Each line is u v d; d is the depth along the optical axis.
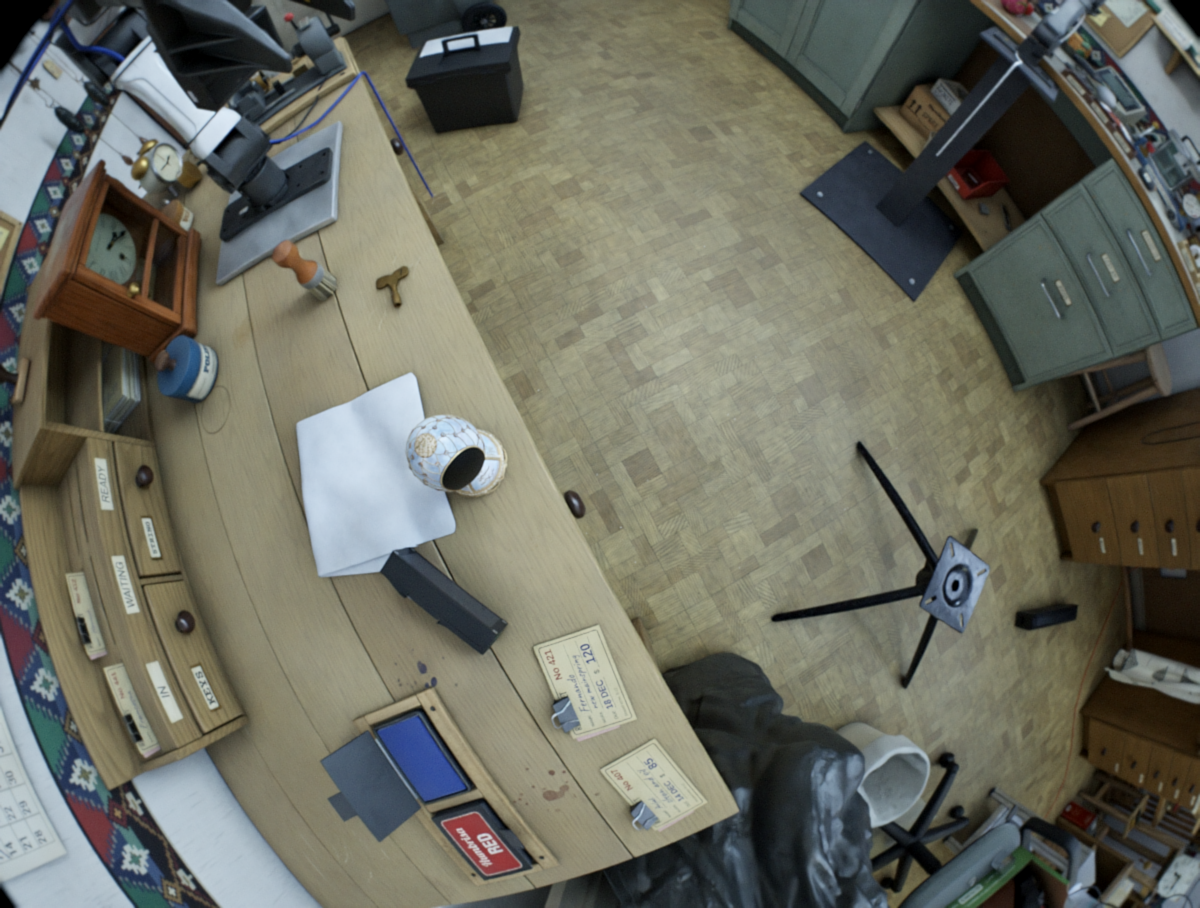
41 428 0.212
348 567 0.414
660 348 1.200
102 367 0.386
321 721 0.402
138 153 0.326
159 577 0.362
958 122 0.717
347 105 0.464
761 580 1.156
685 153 1.253
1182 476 0.518
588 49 1.301
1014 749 1.099
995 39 0.408
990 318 1.165
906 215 1.151
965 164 1.083
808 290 1.216
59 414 0.309
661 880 0.448
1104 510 0.872
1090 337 0.766
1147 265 0.457
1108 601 1.138
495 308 1.208
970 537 1.091
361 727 0.395
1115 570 1.148
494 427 0.426
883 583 1.154
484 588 0.415
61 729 0.172
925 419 1.189
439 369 0.430
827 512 1.169
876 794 0.952
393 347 0.432
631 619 1.148
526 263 1.219
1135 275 0.513
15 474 0.204
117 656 0.275
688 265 1.219
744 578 1.156
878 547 1.161
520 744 0.403
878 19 0.738
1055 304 0.848
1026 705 1.113
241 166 0.326
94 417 0.320
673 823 0.395
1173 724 0.536
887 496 1.172
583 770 0.401
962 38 0.704
